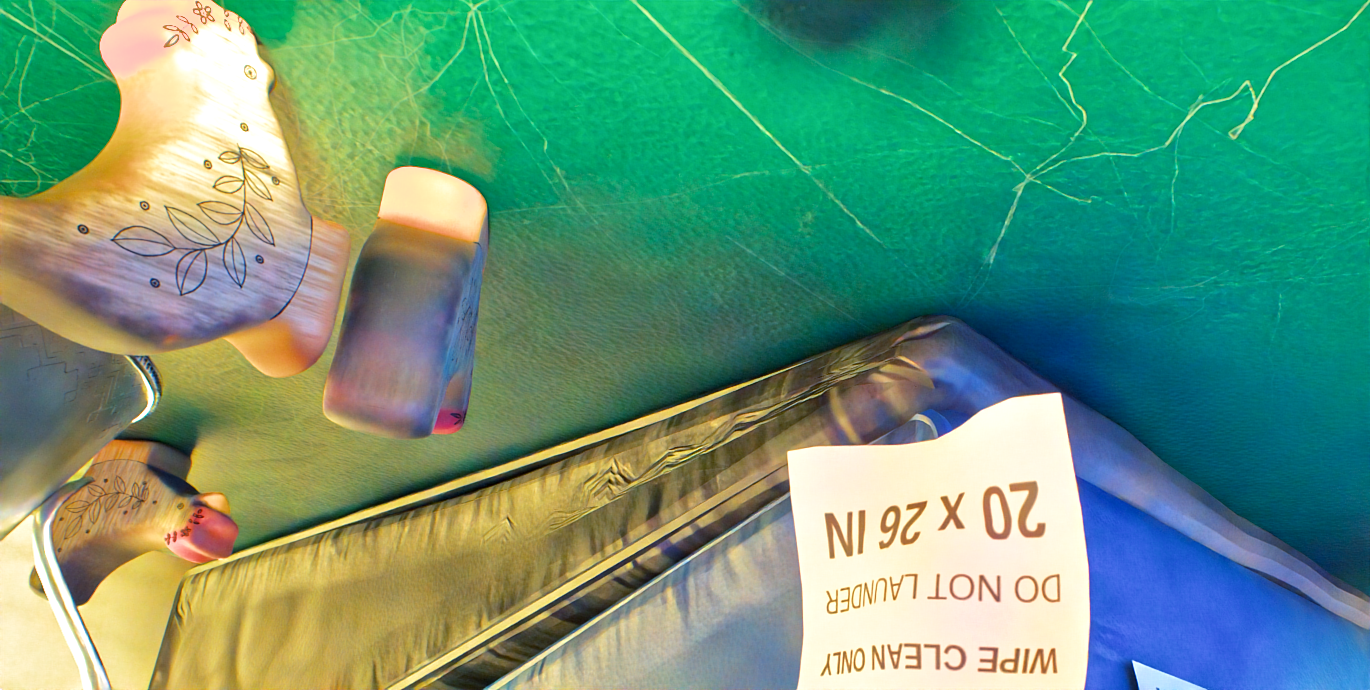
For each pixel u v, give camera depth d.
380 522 0.479
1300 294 0.267
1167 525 0.359
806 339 0.311
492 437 0.402
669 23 0.207
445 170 0.257
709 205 0.258
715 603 0.323
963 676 0.165
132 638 0.831
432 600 0.429
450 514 0.440
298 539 0.528
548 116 0.235
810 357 0.315
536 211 0.268
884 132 0.228
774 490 0.317
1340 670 0.405
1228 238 0.249
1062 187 0.239
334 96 0.238
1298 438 0.337
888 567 0.176
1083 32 0.199
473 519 0.426
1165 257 0.258
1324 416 0.323
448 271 0.245
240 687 0.523
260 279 0.216
